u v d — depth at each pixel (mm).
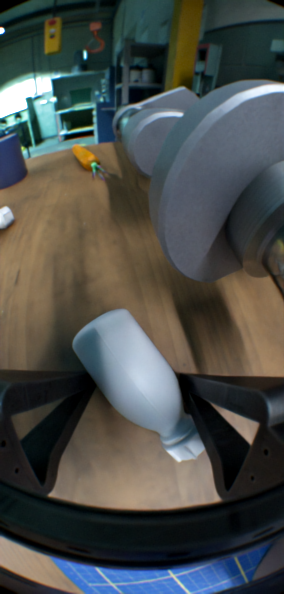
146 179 249
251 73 239
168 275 159
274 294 157
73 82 2146
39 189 233
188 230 67
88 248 170
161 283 154
